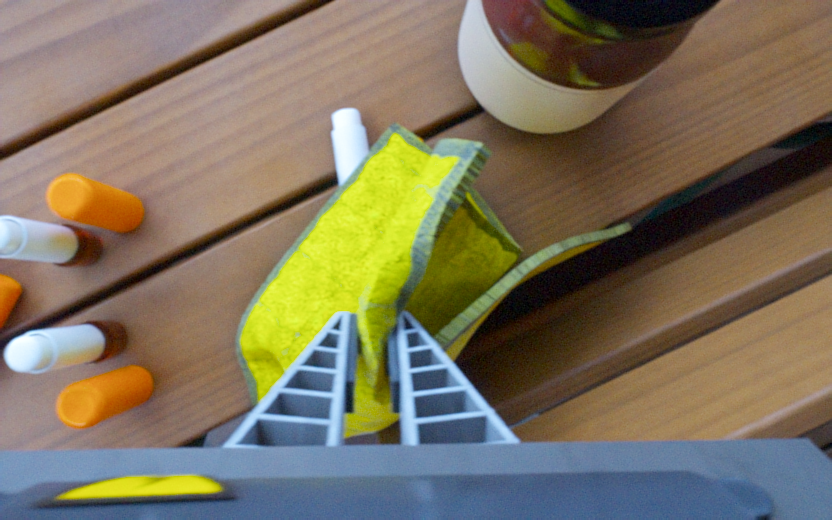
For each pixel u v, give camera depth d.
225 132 0.304
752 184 0.374
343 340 0.142
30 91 0.303
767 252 0.282
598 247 0.384
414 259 0.139
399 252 0.140
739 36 0.313
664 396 0.214
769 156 1.050
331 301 0.276
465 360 0.311
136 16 0.306
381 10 0.310
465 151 0.138
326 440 0.111
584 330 0.286
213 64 0.306
